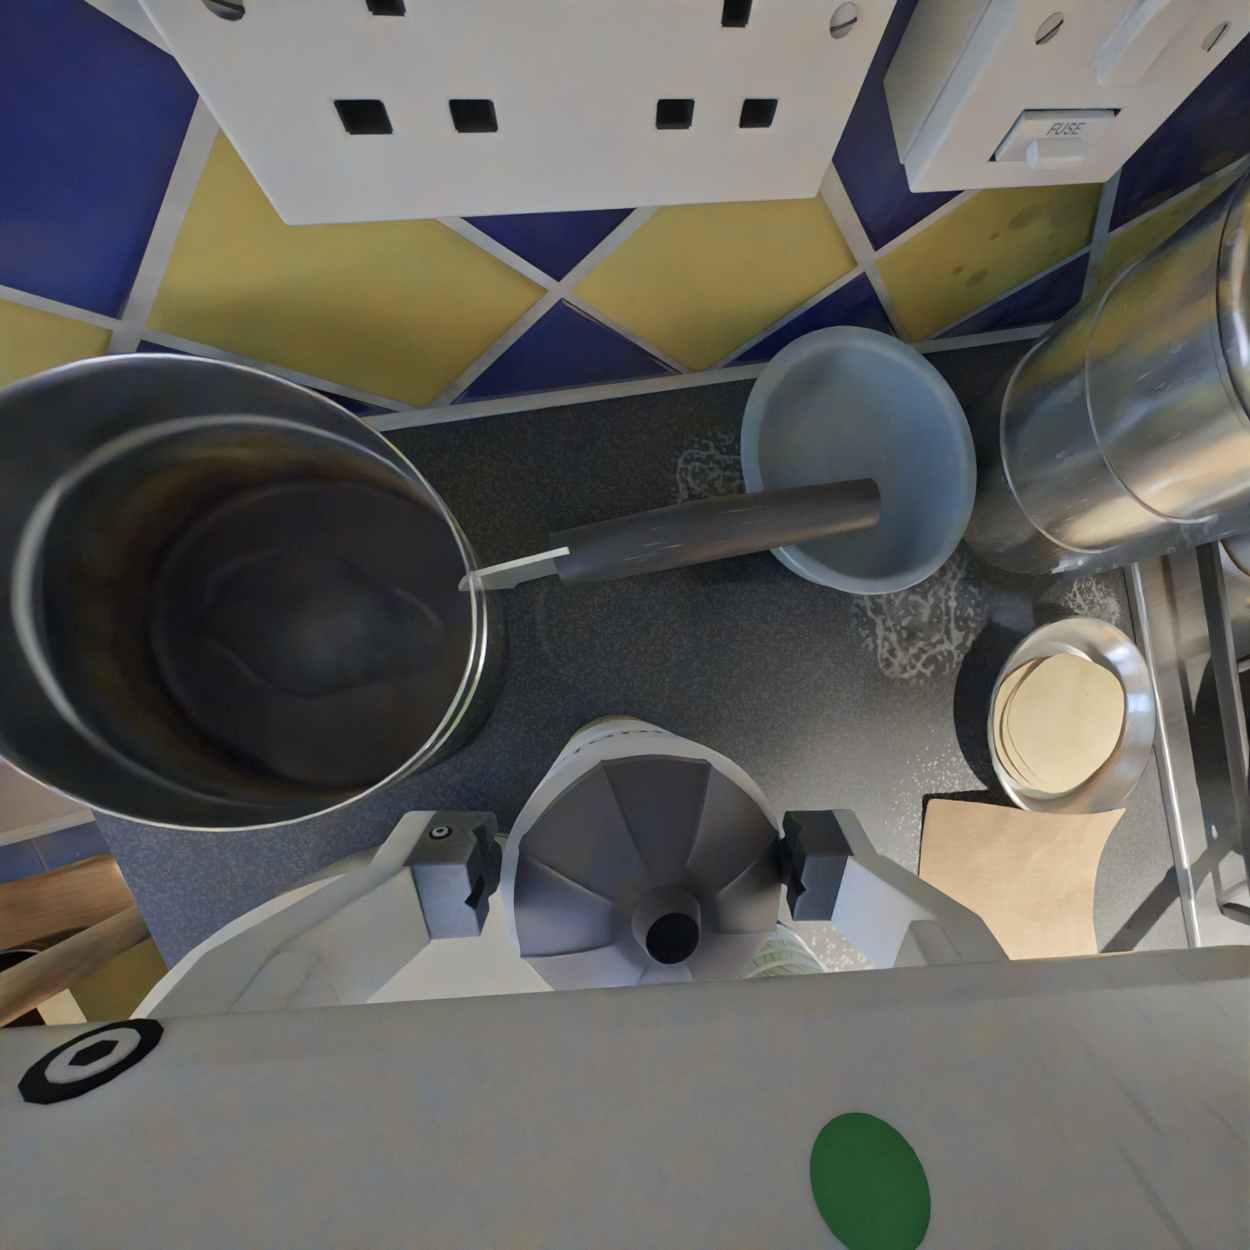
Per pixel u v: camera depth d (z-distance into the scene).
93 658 0.205
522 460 0.273
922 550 0.296
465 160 0.121
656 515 0.199
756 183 0.148
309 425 0.200
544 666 0.282
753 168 0.143
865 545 0.326
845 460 0.320
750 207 0.194
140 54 0.113
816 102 0.130
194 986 0.061
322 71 0.099
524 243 0.183
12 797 0.638
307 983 0.063
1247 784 0.383
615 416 0.284
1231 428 0.199
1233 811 0.427
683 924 0.091
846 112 0.135
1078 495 0.262
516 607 0.276
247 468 0.225
